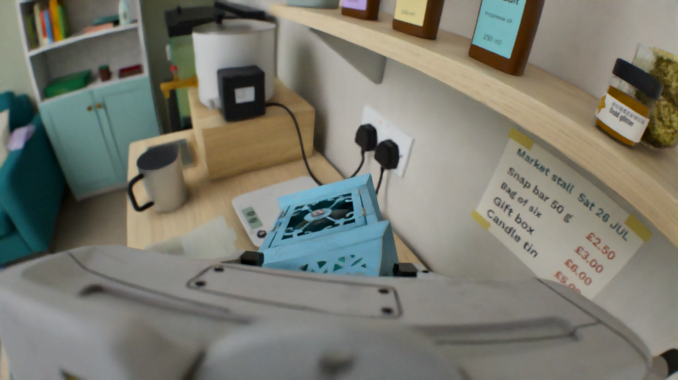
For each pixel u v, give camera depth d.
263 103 0.606
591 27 0.203
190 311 0.070
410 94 0.476
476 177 0.401
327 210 0.231
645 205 0.098
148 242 0.496
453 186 0.445
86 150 1.428
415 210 0.541
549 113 0.140
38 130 1.168
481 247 0.419
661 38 0.139
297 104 0.700
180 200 0.572
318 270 0.151
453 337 0.068
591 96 0.216
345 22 0.287
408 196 0.549
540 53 0.268
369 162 0.635
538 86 0.180
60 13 0.984
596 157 0.120
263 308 0.074
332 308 0.078
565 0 0.217
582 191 0.262
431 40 0.255
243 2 1.139
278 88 0.779
